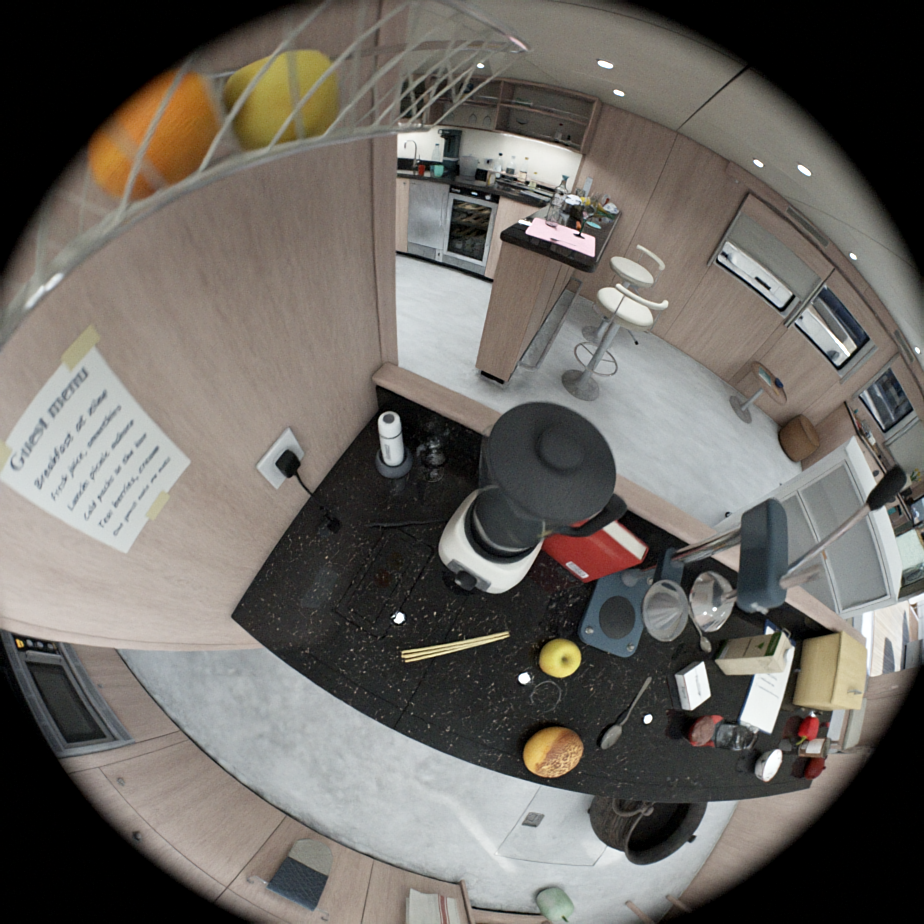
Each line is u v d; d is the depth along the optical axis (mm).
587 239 1313
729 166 1049
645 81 460
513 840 833
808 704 409
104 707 513
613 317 1470
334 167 258
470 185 1892
